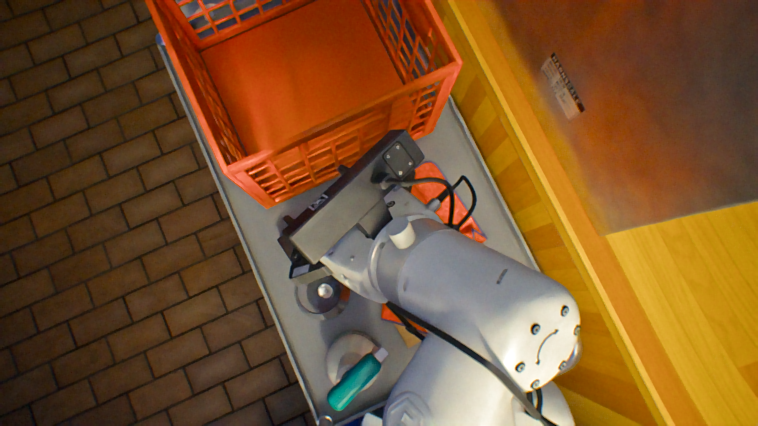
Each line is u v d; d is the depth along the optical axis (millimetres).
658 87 476
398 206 421
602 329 758
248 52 913
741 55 386
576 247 727
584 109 608
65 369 1669
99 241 1731
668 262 723
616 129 566
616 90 537
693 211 503
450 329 305
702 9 399
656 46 457
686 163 484
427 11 639
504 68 768
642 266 722
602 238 729
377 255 388
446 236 354
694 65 426
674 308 713
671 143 491
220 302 1697
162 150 1776
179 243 1727
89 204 1750
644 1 448
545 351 291
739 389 697
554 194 739
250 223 877
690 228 730
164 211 1744
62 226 1739
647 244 727
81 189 1758
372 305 855
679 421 691
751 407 694
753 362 702
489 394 284
